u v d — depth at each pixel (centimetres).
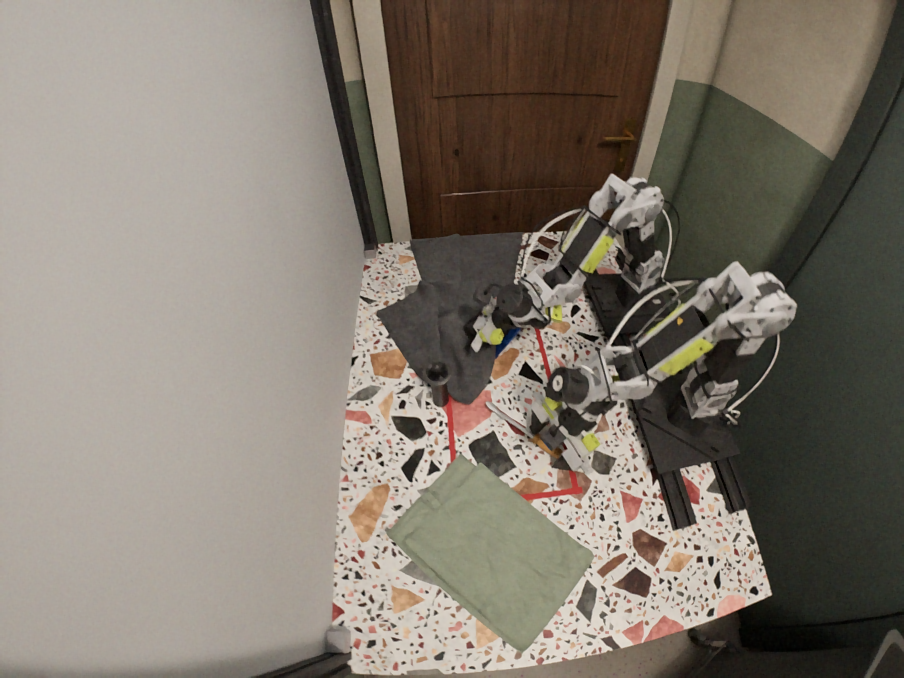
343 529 67.0
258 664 31.1
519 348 93.6
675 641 97.1
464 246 121.1
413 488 72.2
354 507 70.0
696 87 102.7
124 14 18.7
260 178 47.6
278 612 38.9
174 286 29.6
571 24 87.5
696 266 133.0
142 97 23.3
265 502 42.3
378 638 53.6
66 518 15.2
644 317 91.7
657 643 98.1
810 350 78.4
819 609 62.1
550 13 85.1
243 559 34.6
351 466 75.8
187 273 31.7
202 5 28.9
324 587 55.6
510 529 64.9
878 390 55.5
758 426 100.6
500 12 85.1
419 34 89.6
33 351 14.8
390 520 68.1
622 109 109.6
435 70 97.9
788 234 83.9
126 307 23.4
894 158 43.7
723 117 100.2
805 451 79.3
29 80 12.2
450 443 78.3
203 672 22.6
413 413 83.5
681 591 53.5
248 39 40.5
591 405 62.5
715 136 106.9
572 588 56.2
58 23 12.9
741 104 90.1
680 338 48.8
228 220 39.4
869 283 57.2
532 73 99.8
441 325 94.3
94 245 20.0
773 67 72.4
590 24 87.1
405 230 143.1
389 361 93.3
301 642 42.6
